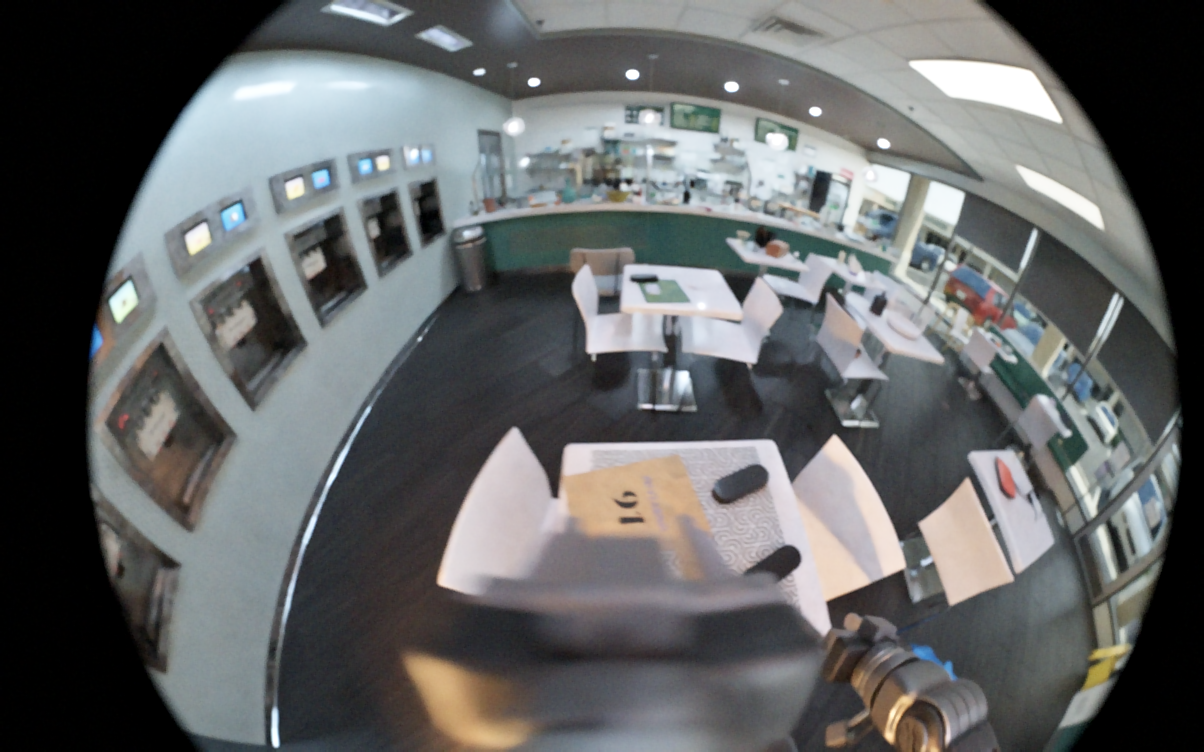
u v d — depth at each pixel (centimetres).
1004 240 163.6
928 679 11.3
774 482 72.3
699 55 170.1
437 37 74.3
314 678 60.2
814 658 5.4
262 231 60.1
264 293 81.0
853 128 274.4
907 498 149.0
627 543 8.7
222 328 56.6
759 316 160.5
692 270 168.9
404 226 197.8
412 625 98.2
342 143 88.9
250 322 77.7
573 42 143.1
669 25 115.5
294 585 90.2
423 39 67.3
